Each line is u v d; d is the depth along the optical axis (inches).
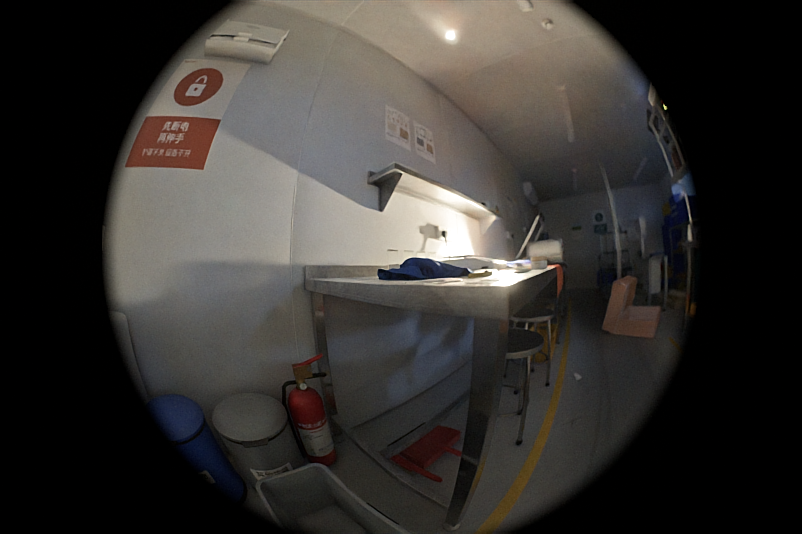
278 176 26.31
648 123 23.68
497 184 92.59
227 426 9.75
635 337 34.23
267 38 17.56
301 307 27.54
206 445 6.98
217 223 19.77
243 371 19.54
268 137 24.82
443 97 66.48
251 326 21.87
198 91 14.07
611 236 132.40
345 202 34.49
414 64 51.52
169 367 11.16
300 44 26.54
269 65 22.77
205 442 7.14
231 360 18.71
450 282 12.68
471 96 66.09
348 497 8.90
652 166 64.36
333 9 26.09
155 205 12.36
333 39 32.56
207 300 17.92
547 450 15.65
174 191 14.64
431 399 39.50
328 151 32.56
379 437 26.83
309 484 10.34
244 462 8.53
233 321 20.15
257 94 22.38
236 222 21.79
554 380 35.37
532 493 8.64
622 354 30.60
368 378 33.78
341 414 28.60
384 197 38.93
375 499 12.59
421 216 48.20
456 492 8.17
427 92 58.60
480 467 8.18
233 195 21.44
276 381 22.61
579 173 116.29
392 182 37.39
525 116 72.33
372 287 15.33
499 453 19.10
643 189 97.07
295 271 27.56
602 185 126.42
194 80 12.62
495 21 28.88
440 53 45.95
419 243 46.78
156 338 10.77
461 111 75.67
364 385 32.95
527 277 11.50
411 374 41.36
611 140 65.32
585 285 153.25
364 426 29.92
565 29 20.70
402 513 10.15
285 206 27.08
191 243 16.89
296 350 25.87
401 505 11.61
